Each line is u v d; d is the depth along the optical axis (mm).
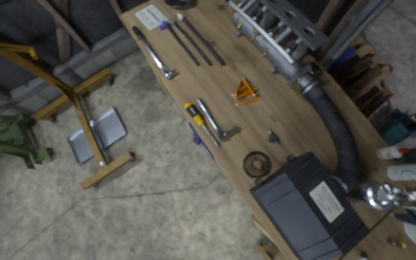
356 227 495
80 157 1574
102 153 1458
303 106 775
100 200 1476
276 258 1178
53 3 1159
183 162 1569
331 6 835
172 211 1459
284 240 621
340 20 917
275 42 640
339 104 779
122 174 1539
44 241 1377
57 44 1401
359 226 495
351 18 786
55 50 1430
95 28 1493
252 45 862
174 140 1620
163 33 887
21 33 1209
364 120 758
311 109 772
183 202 1480
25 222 1418
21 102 1531
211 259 1354
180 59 840
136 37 883
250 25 777
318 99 692
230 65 830
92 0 1293
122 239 1391
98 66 1756
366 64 1599
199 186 1515
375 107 1701
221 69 824
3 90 1421
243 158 717
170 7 941
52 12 1144
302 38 605
